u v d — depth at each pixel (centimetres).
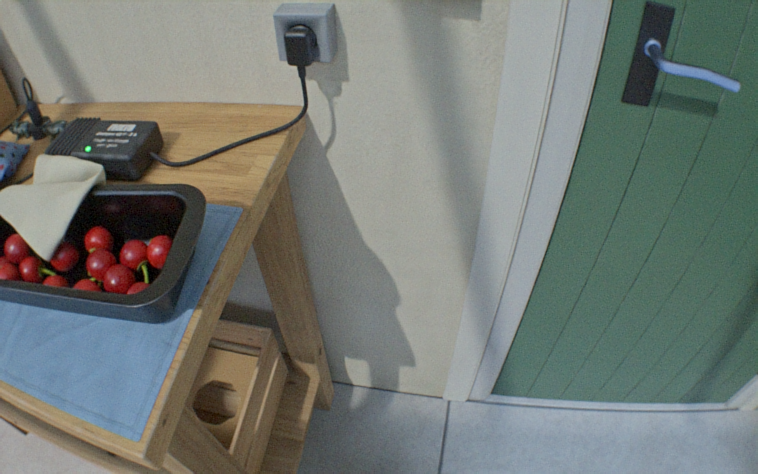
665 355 99.7
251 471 89.2
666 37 50.0
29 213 44.9
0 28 63.8
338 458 116.0
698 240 72.8
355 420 123.4
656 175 65.8
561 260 83.2
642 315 90.3
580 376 111.8
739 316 84.9
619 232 75.6
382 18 56.1
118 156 54.3
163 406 37.4
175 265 38.9
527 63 55.9
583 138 64.5
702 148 60.2
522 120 61.9
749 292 79.1
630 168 66.1
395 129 68.0
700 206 67.7
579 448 113.4
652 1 47.7
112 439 34.6
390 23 56.5
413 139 68.7
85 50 65.8
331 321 108.3
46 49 66.4
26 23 62.7
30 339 41.0
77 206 44.7
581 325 96.1
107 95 72.1
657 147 62.3
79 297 36.6
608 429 116.1
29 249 44.6
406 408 125.5
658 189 67.5
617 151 64.6
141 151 56.4
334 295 100.4
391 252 87.2
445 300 94.6
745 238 69.8
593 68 55.3
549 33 52.3
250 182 56.3
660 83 55.2
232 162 59.1
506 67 56.9
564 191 71.9
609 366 106.5
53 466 108.1
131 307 36.1
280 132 63.0
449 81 60.8
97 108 71.3
